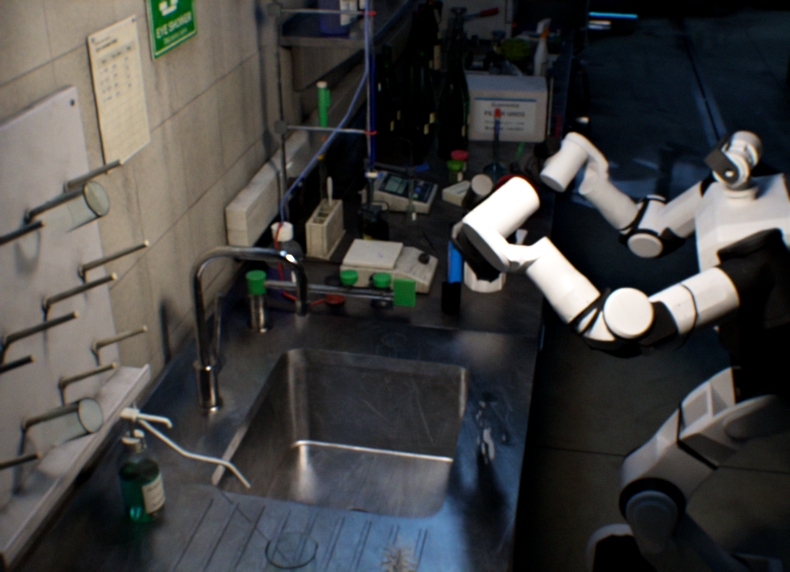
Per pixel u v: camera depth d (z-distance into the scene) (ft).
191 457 5.179
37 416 4.140
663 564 6.744
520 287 7.145
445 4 13.952
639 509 6.414
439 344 6.414
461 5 13.911
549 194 8.786
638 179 17.100
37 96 4.187
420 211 8.355
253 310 6.519
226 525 4.810
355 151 9.848
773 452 9.979
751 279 4.844
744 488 9.463
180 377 5.950
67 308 4.479
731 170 5.411
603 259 14.178
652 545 6.525
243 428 5.655
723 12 30.397
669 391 11.041
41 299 4.241
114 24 4.793
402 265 7.076
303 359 6.409
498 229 4.887
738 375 5.905
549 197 8.722
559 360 11.668
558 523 9.046
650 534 6.487
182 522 4.837
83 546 4.669
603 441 10.198
